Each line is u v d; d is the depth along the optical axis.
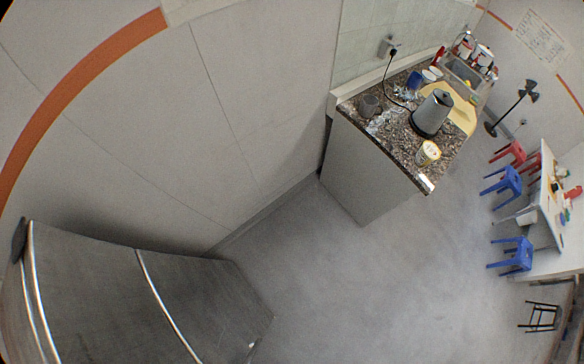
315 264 1.464
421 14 0.704
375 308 1.314
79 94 0.207
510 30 1.023
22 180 0.151
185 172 0.648
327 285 1.400
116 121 0.326
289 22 0.439
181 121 0.483
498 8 0.946
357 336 1.229
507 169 1.334
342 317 1.298
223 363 0.427
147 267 0.465
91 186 0.365
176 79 0.376
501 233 1.485
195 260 0.837
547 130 1.275
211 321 0.573
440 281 1.361
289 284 1.405
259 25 0.398
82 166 0.309
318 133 1.148
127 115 0.341
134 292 0.343
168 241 0.891
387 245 1.510
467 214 1.591
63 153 0.242
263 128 0.777
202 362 0.362
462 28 1.210
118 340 0.199
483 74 1.195
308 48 0.569
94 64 0.196
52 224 0.283
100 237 0.495
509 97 1.682
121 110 0.319
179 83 0.390
